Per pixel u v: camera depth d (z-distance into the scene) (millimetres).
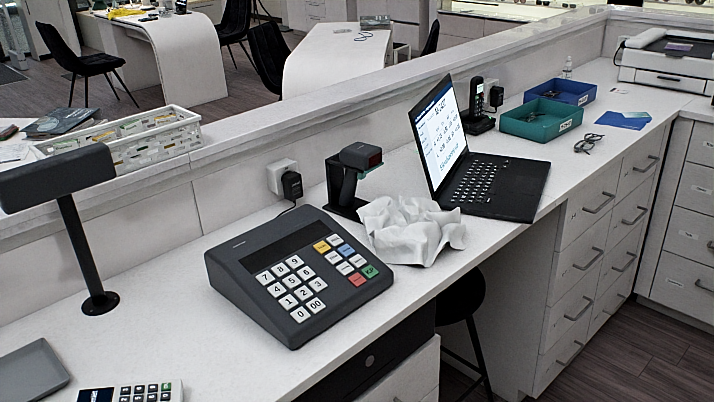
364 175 1280
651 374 1998
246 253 1034
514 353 1806
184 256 1203
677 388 1935
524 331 1737
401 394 1147
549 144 1653
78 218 974
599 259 1812
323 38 3797
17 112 5092
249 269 1005
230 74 5904
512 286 1704
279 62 3997
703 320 2096
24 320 1032
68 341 976
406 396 1165
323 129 1440
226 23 5772
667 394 1915
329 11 6852
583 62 2407
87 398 799
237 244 1061
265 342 954
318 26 4182
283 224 1120
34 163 906
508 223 1265
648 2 4318
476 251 1171
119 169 1073
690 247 2032
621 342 2149
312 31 4026
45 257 1037
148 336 980
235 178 1291
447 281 1099
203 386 871
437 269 1121
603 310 2036
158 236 1195
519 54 2008
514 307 1730
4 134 2309
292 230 1100
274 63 3954
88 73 4647
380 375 1061
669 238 2078
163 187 1167
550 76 2231
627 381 1976
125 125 1117
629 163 1717
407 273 1113
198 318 1018
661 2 4251
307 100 1441
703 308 2079
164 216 1190
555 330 1724
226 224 1316
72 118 2377
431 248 1162
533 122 1810
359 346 953
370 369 1029
